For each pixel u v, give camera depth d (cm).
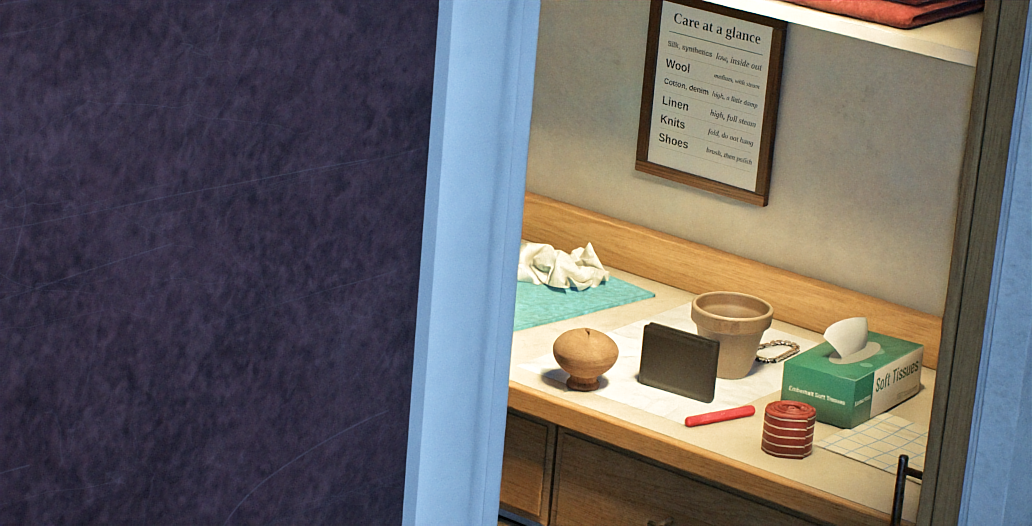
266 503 163.0
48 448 147.8
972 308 273.6
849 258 423.1
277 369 160.7
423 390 170.4
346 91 159.2
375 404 168.6
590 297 431.7
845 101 418.1
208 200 152.6
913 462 379.5
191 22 148.1
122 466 152.6
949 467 278.8
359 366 166.5
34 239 143.2
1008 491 249.9
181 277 152.5
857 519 364.1
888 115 414.0
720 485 379.1
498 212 171.3
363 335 166.0
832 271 425.4
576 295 432.1
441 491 173.6
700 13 429.9
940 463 279.4
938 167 410.6
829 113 420.2
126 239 148.4
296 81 155.7
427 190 167.1
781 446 377.2
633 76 440.9
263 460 161.8
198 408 156.3
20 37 139.0
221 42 150.2
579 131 449.5
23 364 144.9
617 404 391.7
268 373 160.2
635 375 402.8
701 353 392.8
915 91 410.4
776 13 384.7
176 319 153.0
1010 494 250.4
